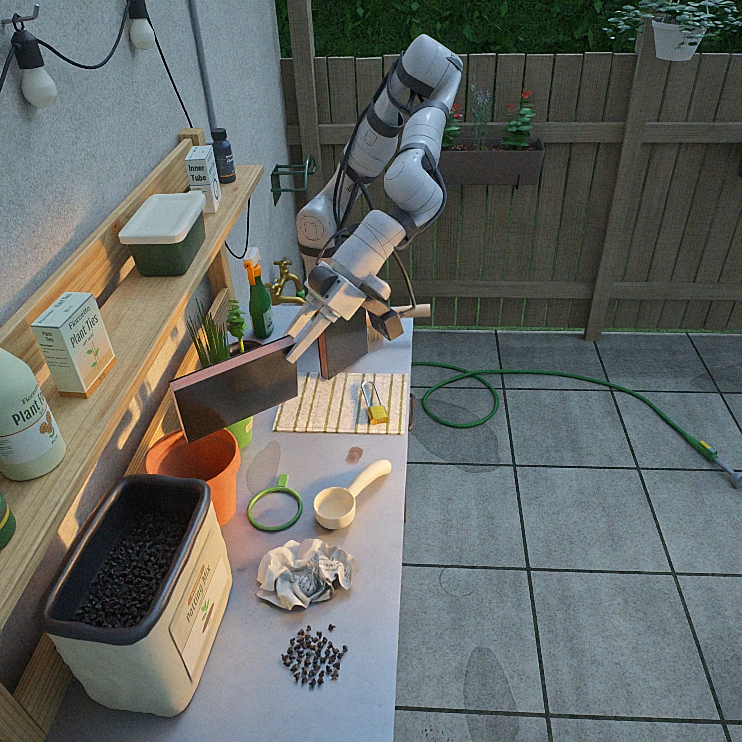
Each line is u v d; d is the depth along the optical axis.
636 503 2.172
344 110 2.449
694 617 1.826
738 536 2.045
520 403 2.609
